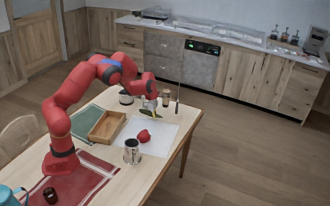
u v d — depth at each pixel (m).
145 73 1.489
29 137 1.599
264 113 3.206
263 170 2.383
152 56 3.504
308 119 3.157
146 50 3.489
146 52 3.510
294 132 2.902
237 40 2.810
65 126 1.054
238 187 2.212
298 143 2.735
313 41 2.566
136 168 1.346
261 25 3.081
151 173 1.321
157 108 1.811
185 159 2.109
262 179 2.290
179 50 3.245
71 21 4.051
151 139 1.536
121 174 1.309
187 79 3.461
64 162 1.255
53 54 4.139
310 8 2.625
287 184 2.242
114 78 1.089
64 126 1.050
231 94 3.261
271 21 2.980
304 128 2.982
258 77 2.928
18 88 3.575
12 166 1.321
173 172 2.341
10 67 3.315
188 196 2.127
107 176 1.294
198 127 2.899
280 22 2.927
